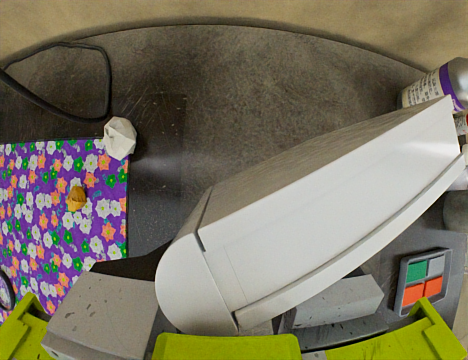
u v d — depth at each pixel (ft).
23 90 0.357
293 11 0.917
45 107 0.457
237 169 0.924
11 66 0.888
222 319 0.167
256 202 0.165
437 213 0.973
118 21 0.944
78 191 0.817
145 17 0.953
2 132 0.861
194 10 0.940
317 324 0.206
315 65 0.978
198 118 0.929
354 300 0.199
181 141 0.919
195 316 0.165
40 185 0.859
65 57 0.913
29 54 0.880
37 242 0.838
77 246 0.855
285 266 0.176
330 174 0.170
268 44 0.971
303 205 0.175
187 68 0.941
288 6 0.888
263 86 0.954
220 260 0.171
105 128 0.773
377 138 0.173
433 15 0.646
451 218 0.904
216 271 0.171
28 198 0.849
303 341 0.191
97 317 0.166
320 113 0.961
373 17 0.828
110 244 0.868
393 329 0.198
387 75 1.005
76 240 0.857
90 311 0.170
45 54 0.907
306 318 0.201
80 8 0.774
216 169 0.919
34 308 0.190
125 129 0.788
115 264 0.250
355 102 0.977
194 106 0.931
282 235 0.175
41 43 0.924
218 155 0.923
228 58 0.955
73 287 0.191
